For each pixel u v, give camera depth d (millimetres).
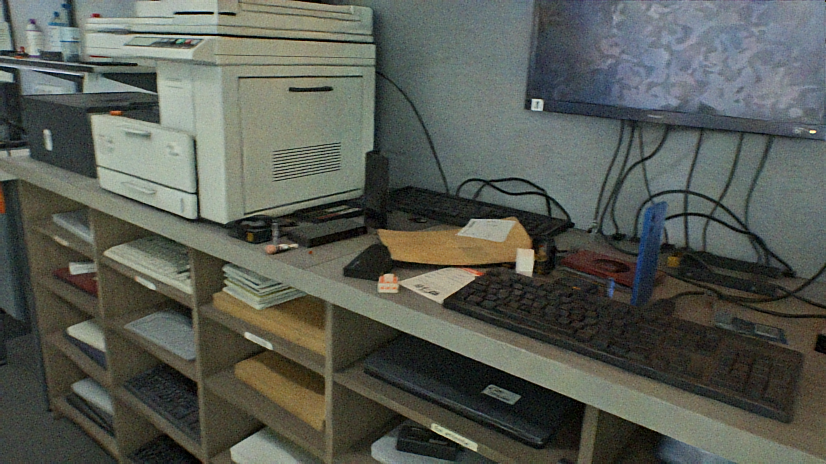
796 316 878
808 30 920
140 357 1774
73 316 2075
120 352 1719
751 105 988
